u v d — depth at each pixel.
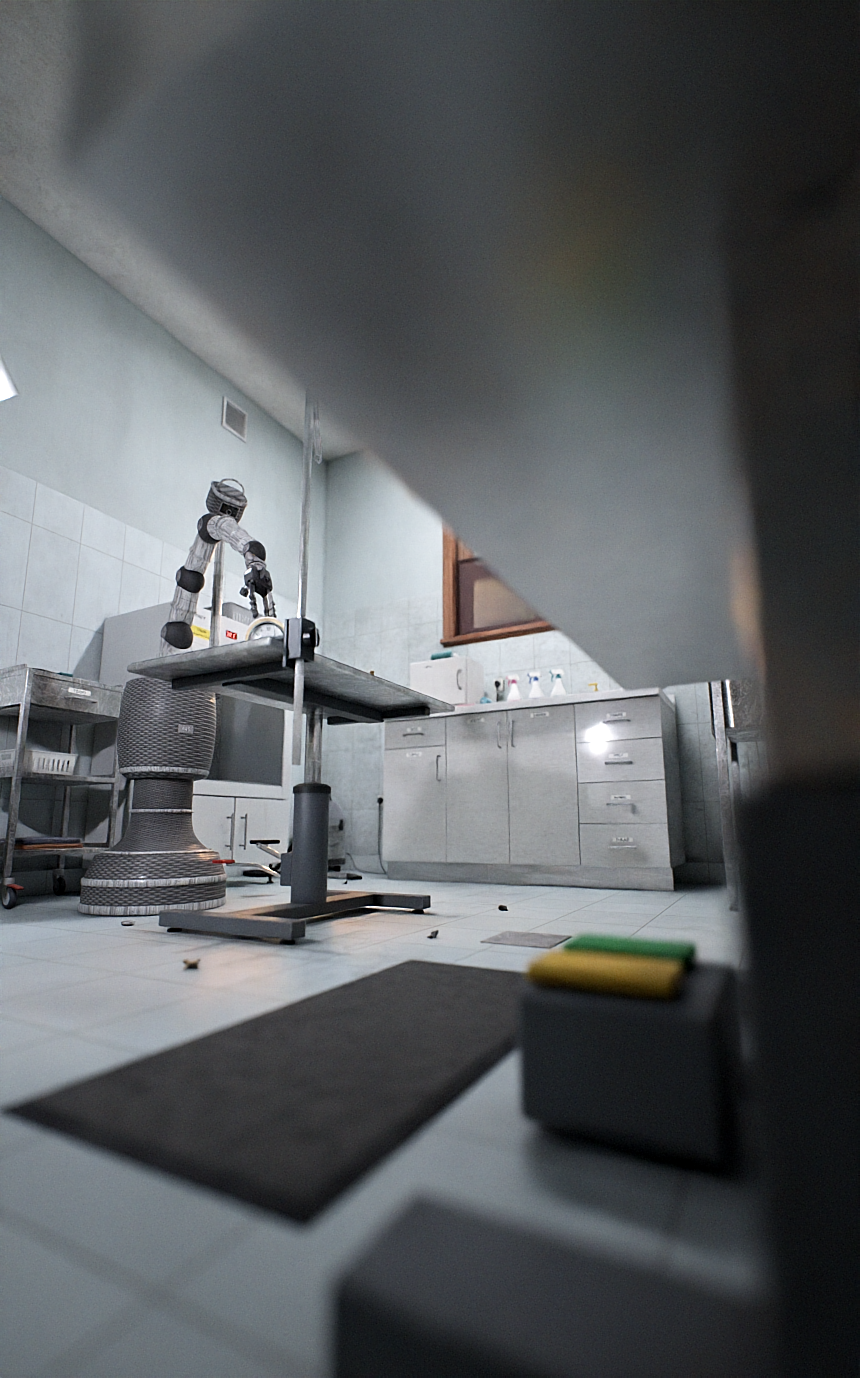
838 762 0.265
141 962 1.465
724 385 0.313
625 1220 0.497
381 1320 0.320
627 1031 0.596
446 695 4.008
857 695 0.265
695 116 0.272
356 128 0.276
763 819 0.262
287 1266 0.446
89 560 3.353
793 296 0.302
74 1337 0.384
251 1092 0.718
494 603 4.454
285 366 0.418
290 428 4.922
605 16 0.238
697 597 0.841
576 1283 0.334
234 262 0.341
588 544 0.683
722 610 0.892
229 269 0.346
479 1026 0.954
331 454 5.266
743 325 0.311
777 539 0.289
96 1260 0.453
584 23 0.240
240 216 0.316
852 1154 0.232
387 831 3.821
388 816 3.834
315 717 2.206
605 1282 0.335
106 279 3.583
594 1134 0.598
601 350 0.405
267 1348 0.376
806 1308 0.232
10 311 3.098
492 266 0.344
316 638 1.665
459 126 0.276
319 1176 0.544
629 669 1.223
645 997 0.623
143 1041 0.920
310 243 0.330
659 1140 0.570
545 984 0.676
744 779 3.453
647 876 3.121
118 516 3.538
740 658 1.146
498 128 0.276
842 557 0.275
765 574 0.290
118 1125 0.639
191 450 4.049
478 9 0.236
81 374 3.408
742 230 0.319
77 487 3.335
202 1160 0.571
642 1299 0.323
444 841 3.625
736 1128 0.648
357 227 0.322
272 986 1.238
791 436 0.293
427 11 0.237
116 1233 0.483
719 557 0.717
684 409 0.463
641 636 1.012
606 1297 0.324
